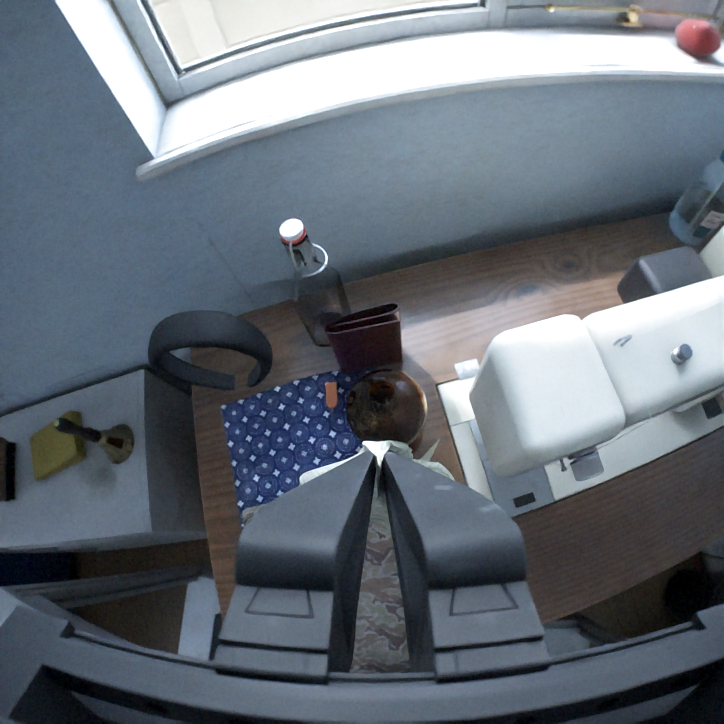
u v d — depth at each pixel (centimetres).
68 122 27.5
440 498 8.5
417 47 37.8
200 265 52.0
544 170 49.6
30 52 20.5
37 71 22.1
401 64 36.1
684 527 35.9
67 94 25.1
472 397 35.0
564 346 24.8
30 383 65.4
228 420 48.5
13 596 40.0
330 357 50.6
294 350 51.7
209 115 36.4
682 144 47.0
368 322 40.6
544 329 25.6
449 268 54.0
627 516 37.8
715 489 36.8
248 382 50.3
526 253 53.6
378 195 48.7
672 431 40.8
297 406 48.2
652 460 39.9
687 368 23.2
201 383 47.2
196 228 45.6
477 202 53.7
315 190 45.5
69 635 5.1
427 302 52.2
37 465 61.5
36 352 57.2
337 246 56.2
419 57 36.5
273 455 46.1
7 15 17.4
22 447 66.6
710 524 35.3
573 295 50.0
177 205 41.4
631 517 37.7
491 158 46.2
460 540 6.5
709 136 45.6
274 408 48.5
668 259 37.9
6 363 56.9
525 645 5.0
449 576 6.2
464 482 42.4
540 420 23.1
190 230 45.6
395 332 41.5
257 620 5.7
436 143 42.6
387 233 56.1
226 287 58.1
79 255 42.6
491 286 52.1
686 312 24.9
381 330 40.6
